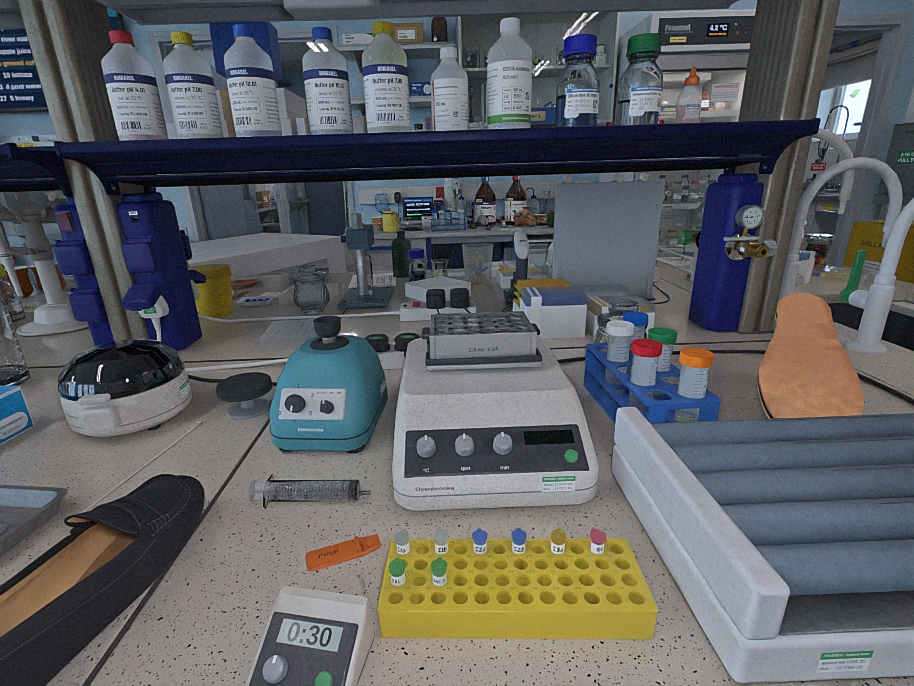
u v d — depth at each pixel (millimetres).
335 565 417
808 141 838
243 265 2018
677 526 362
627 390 722
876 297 817
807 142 838
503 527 455
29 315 1269
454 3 946
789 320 662
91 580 342
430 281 1341
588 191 1140
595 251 1188
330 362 583
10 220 1037
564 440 478
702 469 409
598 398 699
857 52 5218
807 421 456
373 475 541
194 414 697
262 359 904
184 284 973
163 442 624
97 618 344
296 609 335
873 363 798
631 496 452
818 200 5054
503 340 564
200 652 343
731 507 344
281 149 737
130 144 726
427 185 3366
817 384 577
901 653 290
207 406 720
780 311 678
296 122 882
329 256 2455
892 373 758
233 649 345
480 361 565
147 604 384
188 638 354
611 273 1206
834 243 3734
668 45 2506
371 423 598
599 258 1194
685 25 2476
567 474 454
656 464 396
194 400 741
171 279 927
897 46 3177
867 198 3517
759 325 957
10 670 293
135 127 766
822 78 805
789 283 1035
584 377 749
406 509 484
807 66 808
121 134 771
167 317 930
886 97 3281
